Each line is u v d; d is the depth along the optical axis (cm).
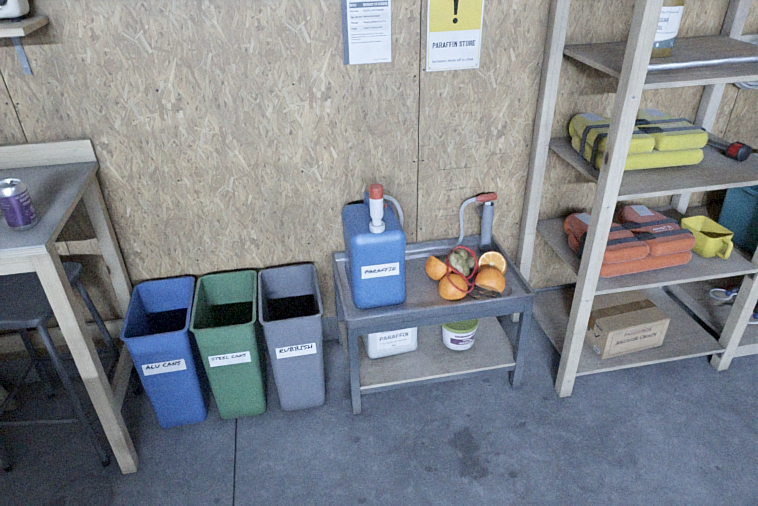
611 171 152.7
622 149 149.6
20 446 187.4
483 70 181.2
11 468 179.1
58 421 170.0
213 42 161.4
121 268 186.6
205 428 192.1
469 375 197.1
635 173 171.0
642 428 188.0
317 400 197.4
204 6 156.0
